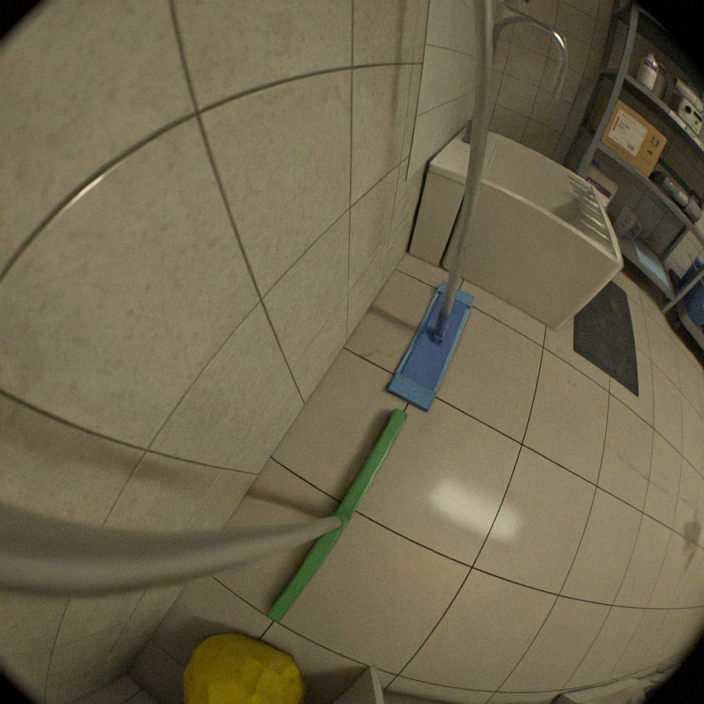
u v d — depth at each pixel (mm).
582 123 678
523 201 508
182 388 236
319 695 314
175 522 316
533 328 743
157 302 170
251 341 314
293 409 588
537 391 650
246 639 370
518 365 687
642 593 276
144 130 94
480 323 750
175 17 52
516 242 607
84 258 104
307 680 339
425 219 727
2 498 71
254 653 317
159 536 71
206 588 446
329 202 312
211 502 406
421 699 291
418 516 530
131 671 265
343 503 502
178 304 190
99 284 121
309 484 569
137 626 281
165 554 66
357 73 200
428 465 581
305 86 166
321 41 138
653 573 298
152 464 232
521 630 359
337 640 399
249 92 133
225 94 119
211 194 164
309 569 439
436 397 655
